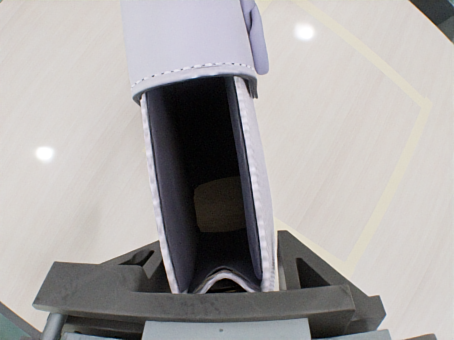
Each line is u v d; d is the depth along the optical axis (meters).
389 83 0.642
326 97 0.613
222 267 0.098
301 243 0.111
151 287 0.083
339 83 0.621
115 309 0.066
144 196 0.548
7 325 1.093
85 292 0.070
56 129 0.533
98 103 0.548
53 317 0.068
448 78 0.676
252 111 0.137
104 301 0.068
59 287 0.072
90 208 0.532
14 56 0.529
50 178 0.525
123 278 0.074
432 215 0.634
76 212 0.528
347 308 0.059
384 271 0.605
